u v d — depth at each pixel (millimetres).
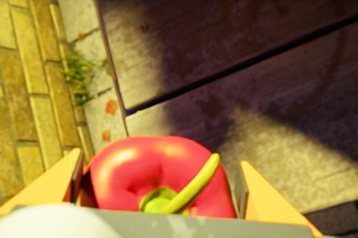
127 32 450
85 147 1605
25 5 1589
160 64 434
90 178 296
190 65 422
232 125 404
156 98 438
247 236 197
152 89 437
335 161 368
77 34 1661
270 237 194
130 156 293
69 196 270
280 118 387
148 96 438
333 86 370
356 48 364
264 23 395
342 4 370
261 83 394
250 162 396
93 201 290
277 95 388
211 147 411
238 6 405
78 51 1658
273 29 392
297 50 383
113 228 194
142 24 441
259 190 272
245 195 274
